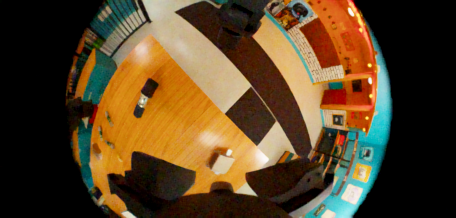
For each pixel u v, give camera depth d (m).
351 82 1.520
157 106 0.175
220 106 1.177
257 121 1.345
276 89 1.451
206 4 1.013
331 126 1.989
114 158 0.112
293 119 1.631
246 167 0.249
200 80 1.092
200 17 1.017
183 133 0.196
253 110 1.318
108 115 0.111
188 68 1.039
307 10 0.626
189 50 1.025
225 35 0.167
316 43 1.081
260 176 0.070
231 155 0.223
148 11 0.651
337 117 1.586
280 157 1.565
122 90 0.136
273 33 1.469
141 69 0.154
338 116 1.534
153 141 0.171
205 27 1.059
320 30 0.768
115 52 0.528
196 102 0.204
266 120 1.397
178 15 0.897
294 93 1.628
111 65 0.479
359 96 1.204
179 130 0.193
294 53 1.680
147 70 0.161
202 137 0.209
